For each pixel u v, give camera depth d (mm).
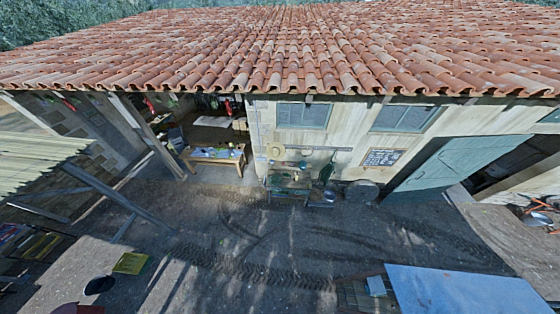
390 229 3161
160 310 2337
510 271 2601
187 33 3148
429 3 4403
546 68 1568
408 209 3484
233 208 3600
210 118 7050
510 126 2134
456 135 2323
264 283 2553
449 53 1954
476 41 2162
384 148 2619
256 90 1726
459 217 3319
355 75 1779
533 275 2554
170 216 3482
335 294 2431
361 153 2795
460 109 2031
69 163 1538
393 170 3046
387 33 2611
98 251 2973
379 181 3353
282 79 1872
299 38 2971
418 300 1147
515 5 3618
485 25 2723
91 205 3741
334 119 2336
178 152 4405
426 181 2823
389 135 2440
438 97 1945
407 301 1145
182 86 1733
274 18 4063
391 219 3319
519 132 2184
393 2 4665
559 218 3257
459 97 1691
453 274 1259
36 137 1433
